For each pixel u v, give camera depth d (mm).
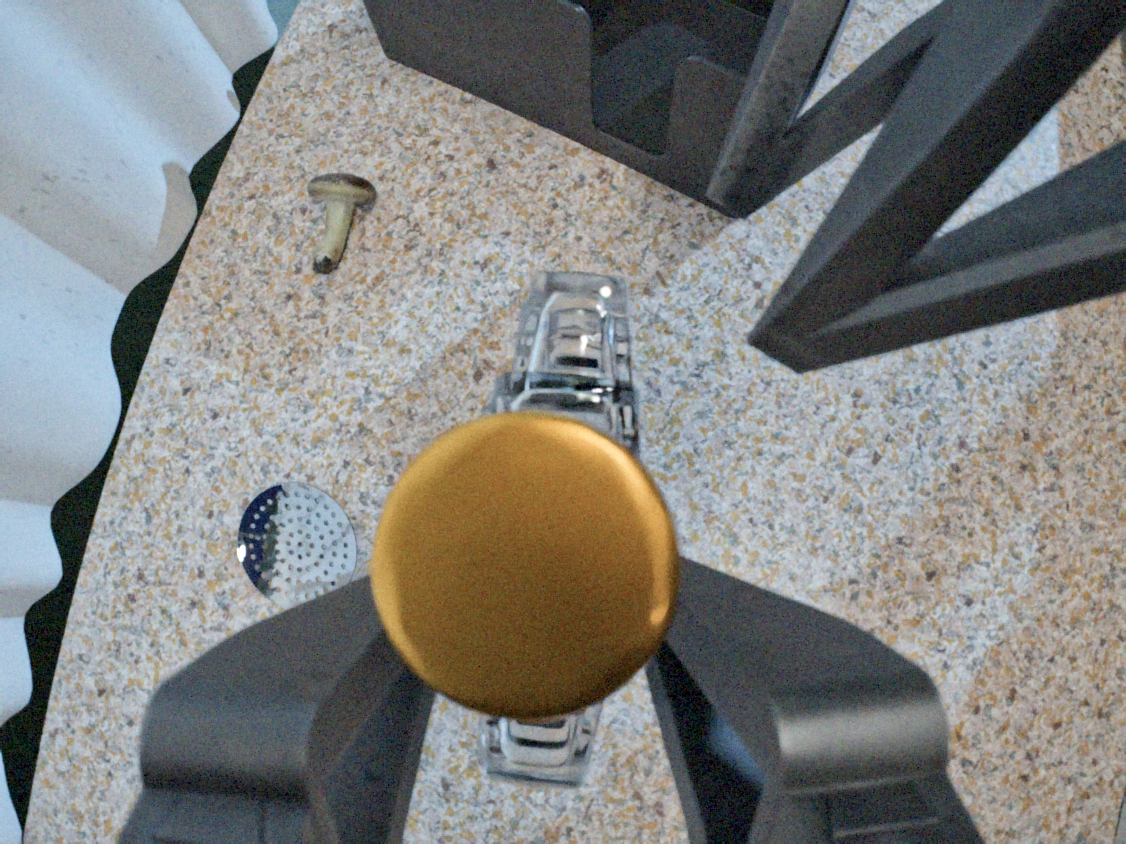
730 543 345
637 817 319
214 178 690
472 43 357
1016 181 378
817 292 86
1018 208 77
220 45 405
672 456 357
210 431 375
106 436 374
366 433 369
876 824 61
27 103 264
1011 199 79
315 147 411
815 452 352
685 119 322
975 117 60
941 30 67
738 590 102
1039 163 380
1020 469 343
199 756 64
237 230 402
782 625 88
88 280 363
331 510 349
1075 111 387
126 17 306
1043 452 344
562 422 68
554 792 324
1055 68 54
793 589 338
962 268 78
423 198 398
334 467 366
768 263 376
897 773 66
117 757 339
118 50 316
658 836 317
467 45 362
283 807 64
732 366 365
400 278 387
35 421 318
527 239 388
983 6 60
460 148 403
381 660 89
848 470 349
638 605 65
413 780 105
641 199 389
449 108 410
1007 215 78
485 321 379
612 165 394
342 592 104
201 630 352
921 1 410
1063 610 325
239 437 374
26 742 577
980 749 314
